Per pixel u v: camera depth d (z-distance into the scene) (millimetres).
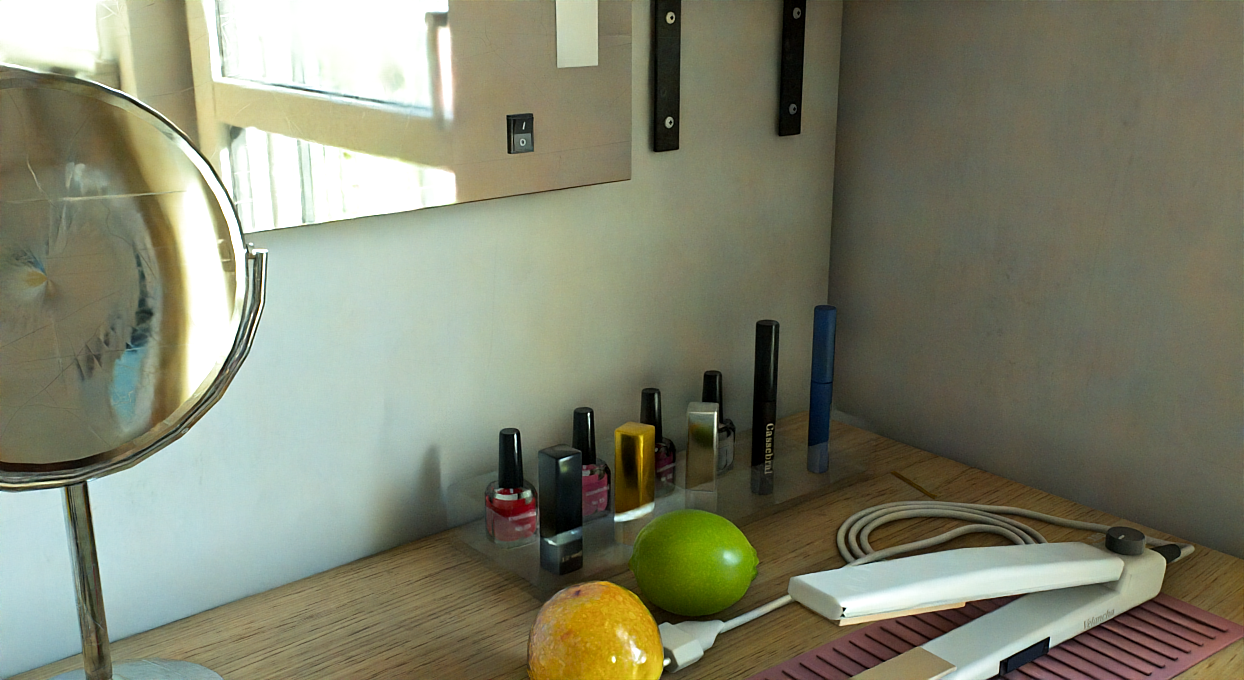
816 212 1011
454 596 742
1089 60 833
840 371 1050
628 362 911
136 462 587
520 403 853
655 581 693
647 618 626
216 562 730
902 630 701
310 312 733
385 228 753
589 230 858
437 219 776
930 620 708
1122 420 865
